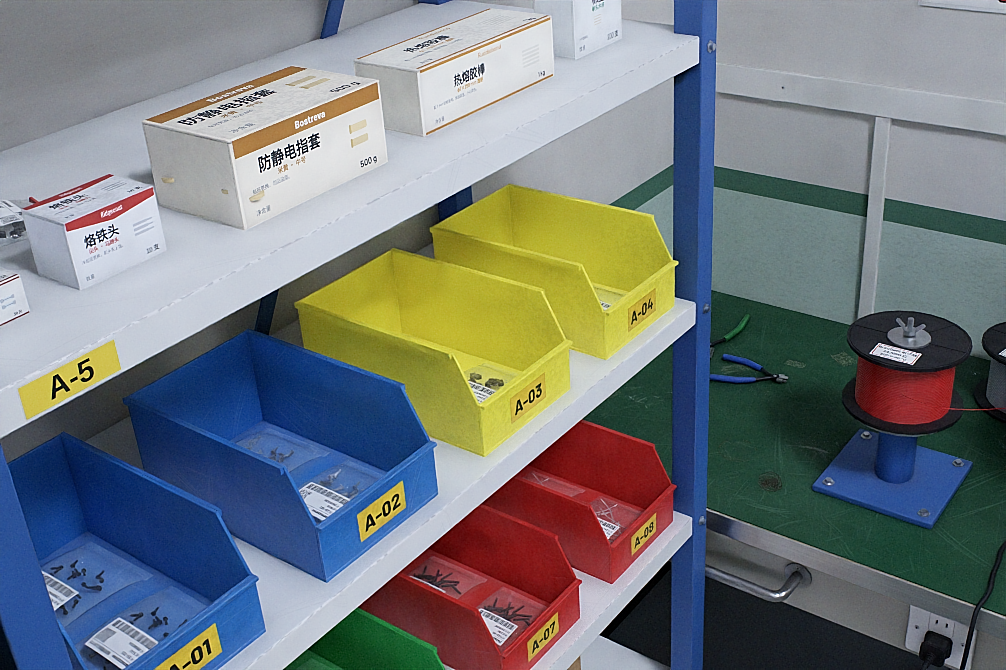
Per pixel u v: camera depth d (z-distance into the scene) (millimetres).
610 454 1588
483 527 1458
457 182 998
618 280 1452
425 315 1358
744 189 2119
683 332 1417
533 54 1140
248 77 1243
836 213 2028
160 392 1126
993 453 1725
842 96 1921
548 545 1397
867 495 1642
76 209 807
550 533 1392
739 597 2383
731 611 2349
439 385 1162
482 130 1048
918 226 1947
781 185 2070
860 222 2008
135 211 831
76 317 776
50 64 1121
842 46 1897
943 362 1520
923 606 1495
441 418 1182
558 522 1482
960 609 1463
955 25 1776
